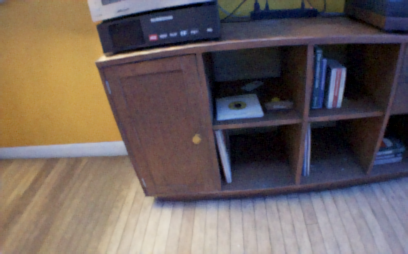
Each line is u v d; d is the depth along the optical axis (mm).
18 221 1188
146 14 747
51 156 1702
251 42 757
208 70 990
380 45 864
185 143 1002
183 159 1050
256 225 1080
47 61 1287
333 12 1097
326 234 976
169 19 754
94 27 1182
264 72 1283
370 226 956
